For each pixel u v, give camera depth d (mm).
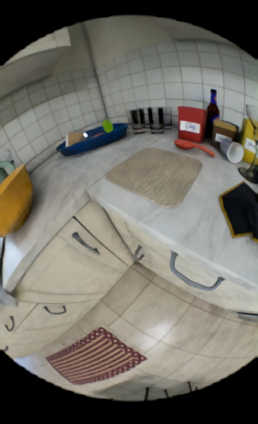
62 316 346
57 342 357
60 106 391
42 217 195
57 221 191
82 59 207
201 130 259
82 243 260
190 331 434
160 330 506
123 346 421
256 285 57
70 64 198
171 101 375
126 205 176
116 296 759
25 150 378
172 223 143
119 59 234
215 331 343
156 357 305
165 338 442
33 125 338
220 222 128
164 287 755
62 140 530
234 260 92
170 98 364
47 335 256
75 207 216
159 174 208
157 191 180
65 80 279
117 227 383
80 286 384
